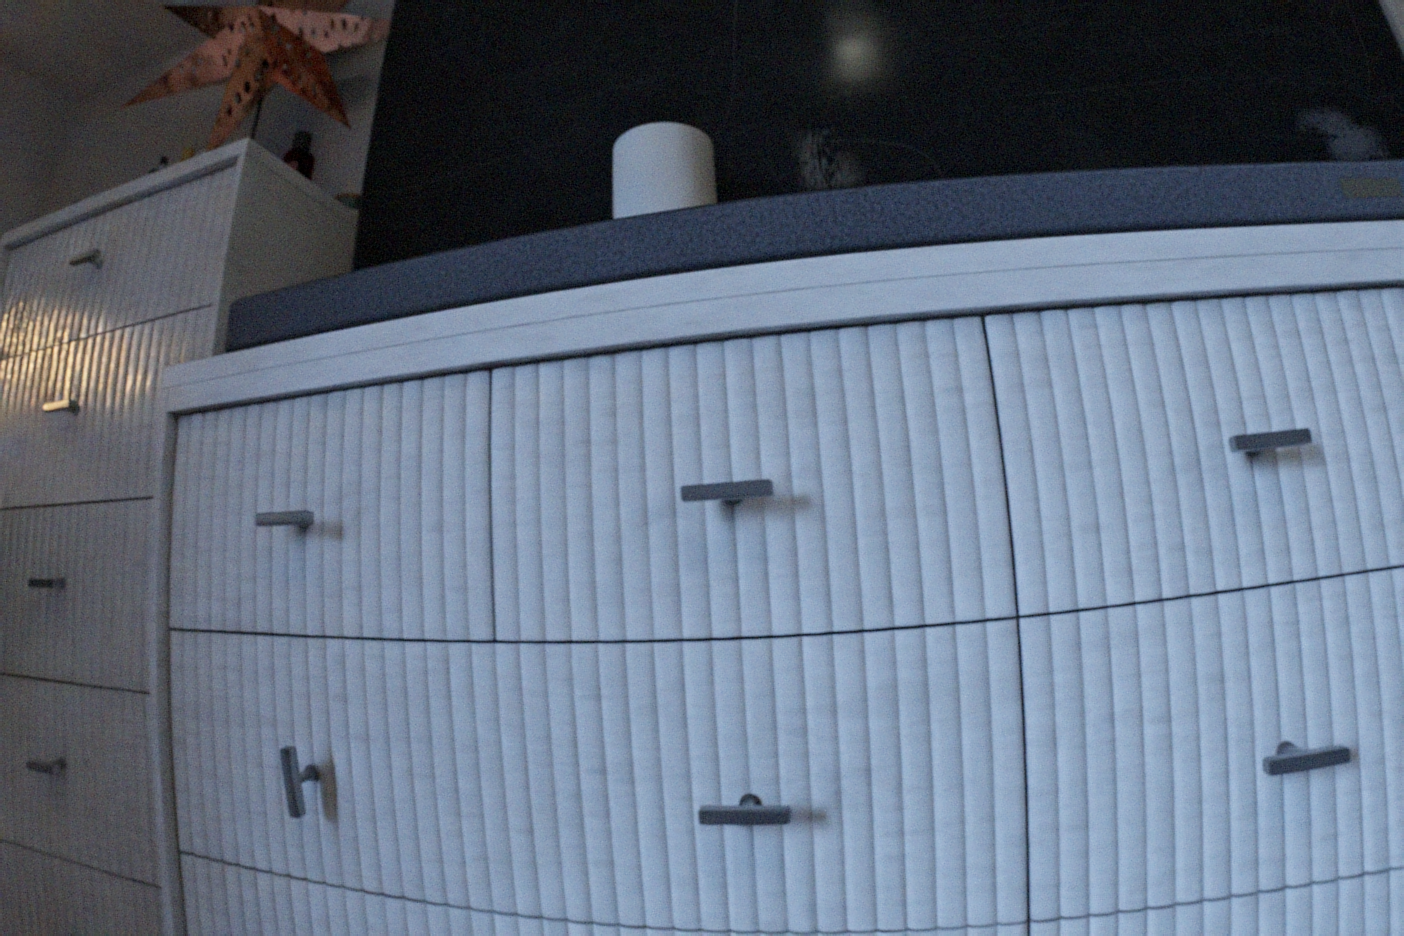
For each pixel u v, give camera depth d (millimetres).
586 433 544
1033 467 481
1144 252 478
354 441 581
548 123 861
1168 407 470
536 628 523
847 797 462
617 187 709
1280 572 432
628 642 518
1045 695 451
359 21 1178
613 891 477
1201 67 723
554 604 524
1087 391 482
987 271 498
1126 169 509
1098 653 449
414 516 558
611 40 870
